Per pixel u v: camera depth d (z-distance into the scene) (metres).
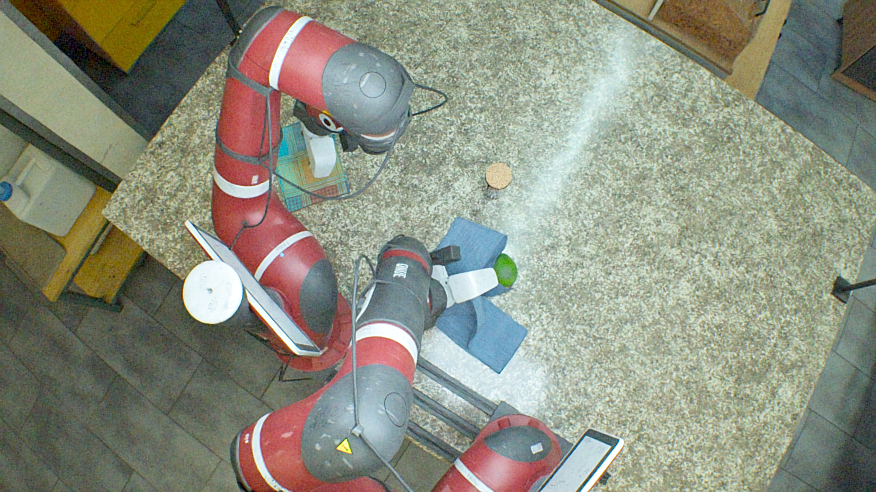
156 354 2.152
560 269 1.340
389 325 0.678
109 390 2.111
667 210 1.378
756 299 1.328
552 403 1.267
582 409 1.264
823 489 2.043
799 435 2.102
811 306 1.324
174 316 2.190
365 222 1.359
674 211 1.377
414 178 1.386
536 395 1.271
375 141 0.837
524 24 1.494
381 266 0.826
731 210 1.381
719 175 1.403
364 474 0.559
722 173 1.404
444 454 1.210
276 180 1.381
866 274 2.269
